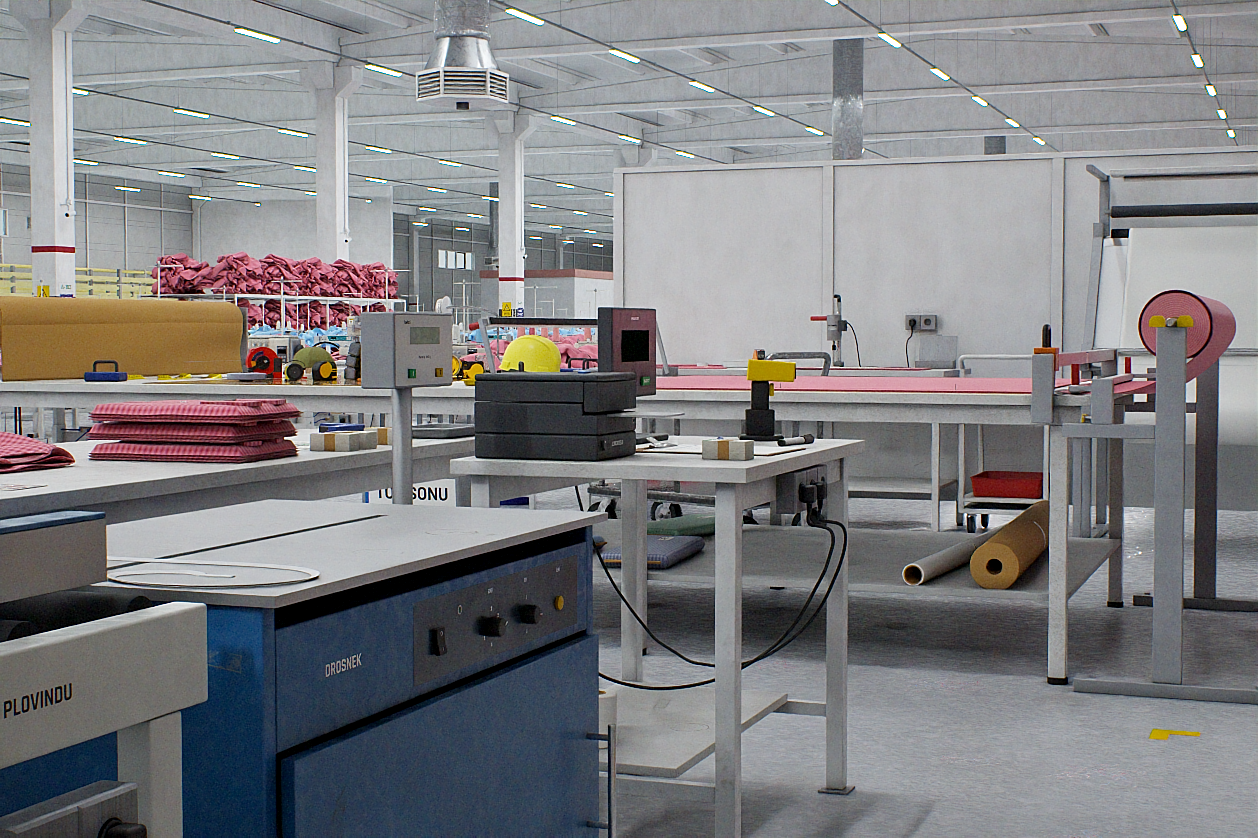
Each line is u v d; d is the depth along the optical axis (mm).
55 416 11631
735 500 3285
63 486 2857
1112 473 6783
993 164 9651
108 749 1893
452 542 2263
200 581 1910
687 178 10280
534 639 2448
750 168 10132
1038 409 5220
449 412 5999
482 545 2247
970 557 6054
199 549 2192
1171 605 5103
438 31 20476
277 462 3382
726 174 10195
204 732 1848
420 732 2099
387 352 3011
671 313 10349
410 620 2114
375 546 2222
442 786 2154
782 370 4036
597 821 2621
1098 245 9054
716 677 3311
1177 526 5089
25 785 1934
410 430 3123
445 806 2162
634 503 4215
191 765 1856
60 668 1564
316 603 2019
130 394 6459
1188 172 8503
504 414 3461
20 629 1582
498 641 2341
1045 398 5212
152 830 1693
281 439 3530
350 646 1983
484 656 2302
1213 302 5816
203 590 1844
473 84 21149
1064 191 9523
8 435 3318
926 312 9815
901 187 9836
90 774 1902
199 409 3369
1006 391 5400
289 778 1845
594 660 2601
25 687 1522
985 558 5467
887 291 9888
